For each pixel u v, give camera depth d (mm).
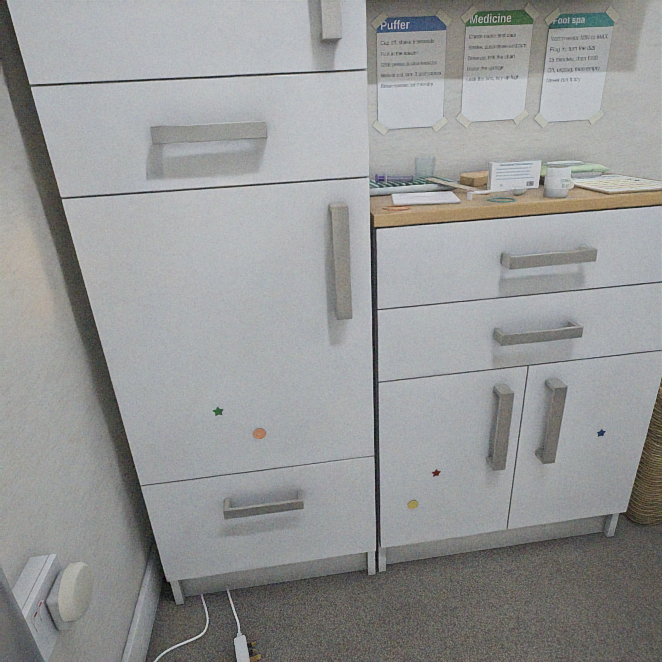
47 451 705
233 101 684
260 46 661
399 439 971
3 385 613
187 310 799
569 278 874
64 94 654
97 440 887
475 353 912
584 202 817
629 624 1000
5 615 391
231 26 648
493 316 885
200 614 1070
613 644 964
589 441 1041
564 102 1076
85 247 737
